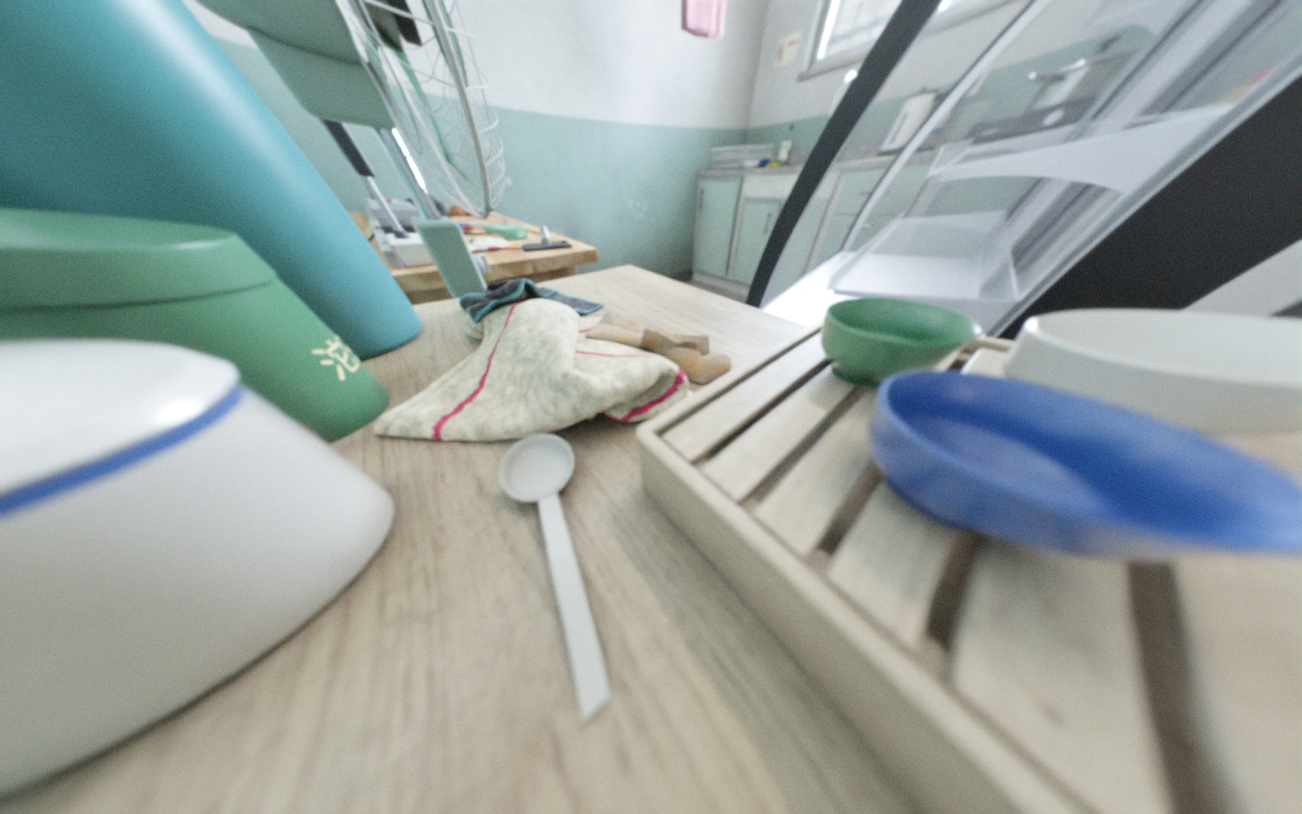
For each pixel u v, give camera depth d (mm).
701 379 251
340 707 112
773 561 95
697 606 127
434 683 113
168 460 95
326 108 408
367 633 126
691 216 2572
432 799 97
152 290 151
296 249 245
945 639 117
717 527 115
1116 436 101
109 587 93
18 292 138
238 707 116
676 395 209
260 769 106
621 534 151
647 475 152
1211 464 90
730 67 2190
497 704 108
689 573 136
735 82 2264
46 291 140
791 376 184
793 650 110
